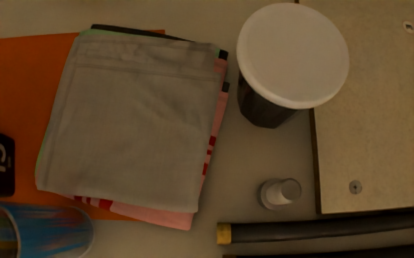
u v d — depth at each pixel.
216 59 0.332
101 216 0.292
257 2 0.363
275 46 0.225
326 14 0.343
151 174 0.288
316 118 0.308
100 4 0.357
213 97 0.309
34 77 0.329
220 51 0.339
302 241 0.291
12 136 0.310
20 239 0.156
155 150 0.294
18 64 0.333
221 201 0.300
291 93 0.215
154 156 0.292
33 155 0.305
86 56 0.321
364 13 0.347
